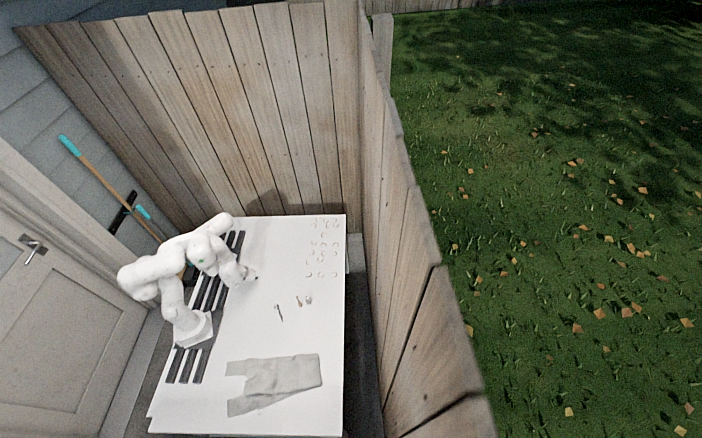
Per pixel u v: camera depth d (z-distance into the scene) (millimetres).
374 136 958
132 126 1692
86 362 1714
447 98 4006
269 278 1567
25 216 1396
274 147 1850
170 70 1463
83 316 1716
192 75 1490
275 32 1354
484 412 276
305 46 1407
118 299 1962
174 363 1290
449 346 342
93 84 1500
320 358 1290
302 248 1682
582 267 2253
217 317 1405
